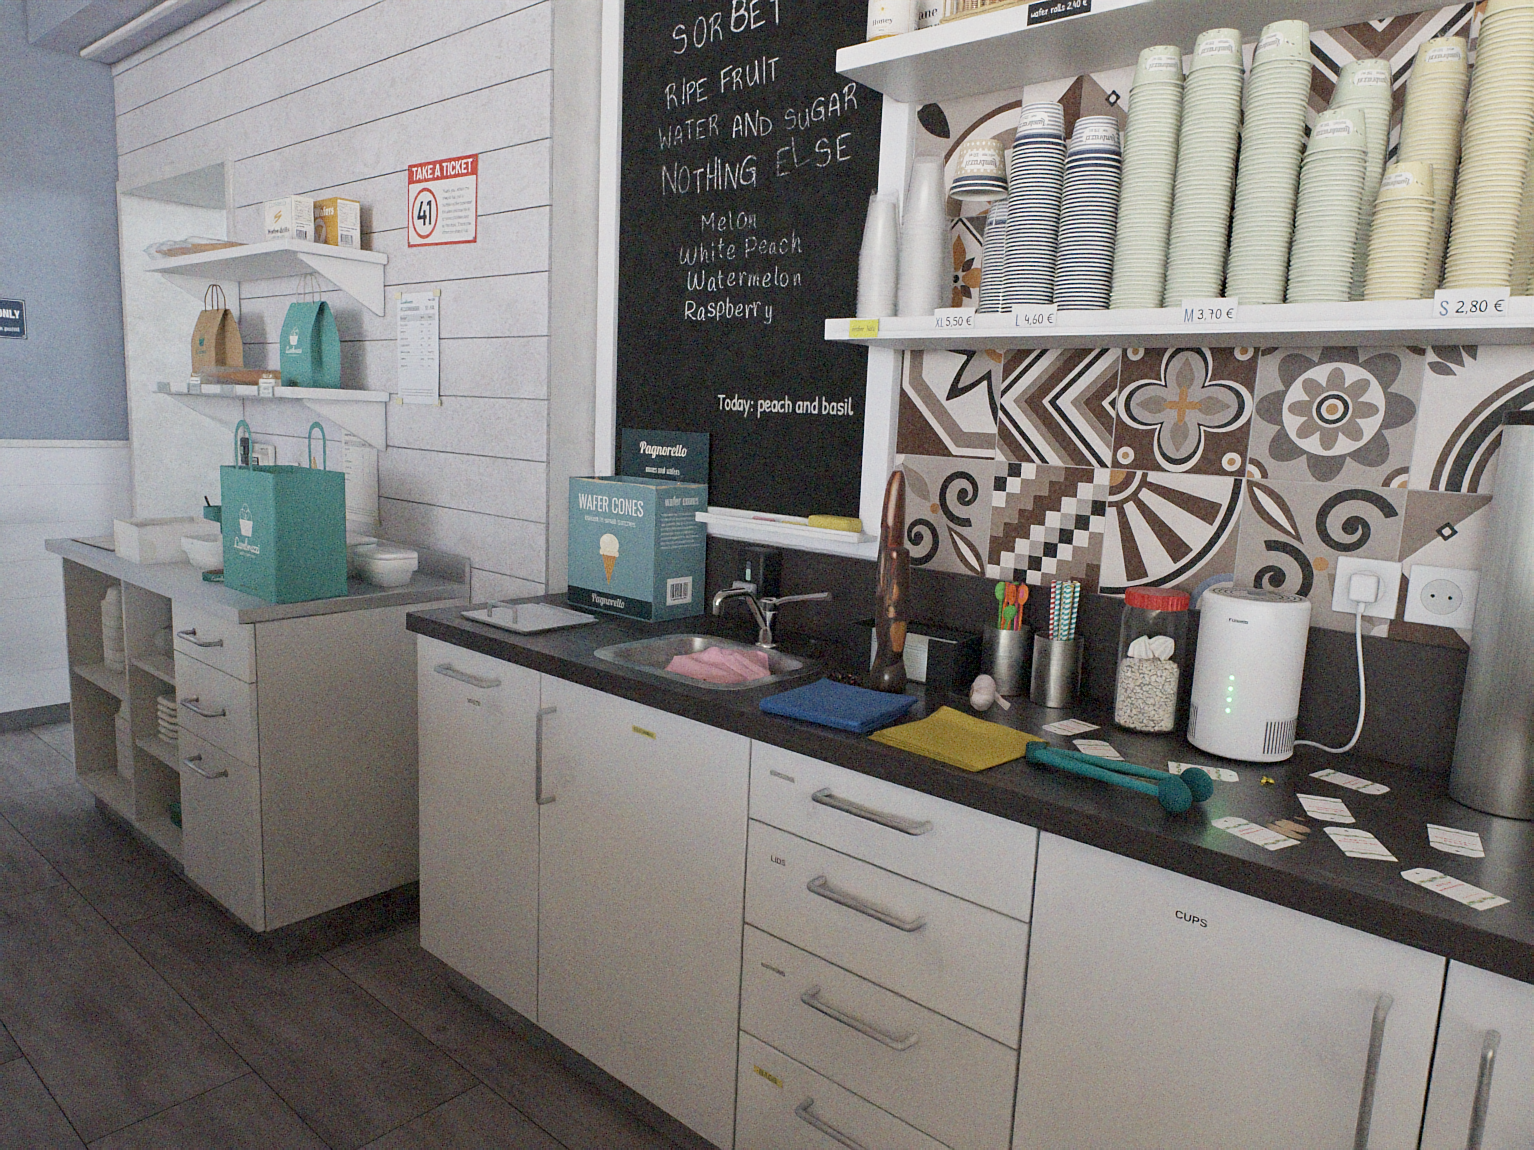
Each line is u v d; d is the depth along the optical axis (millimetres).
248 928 2661
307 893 2529
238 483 2464
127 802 3148
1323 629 1552
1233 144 1419
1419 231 1272
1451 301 1225
